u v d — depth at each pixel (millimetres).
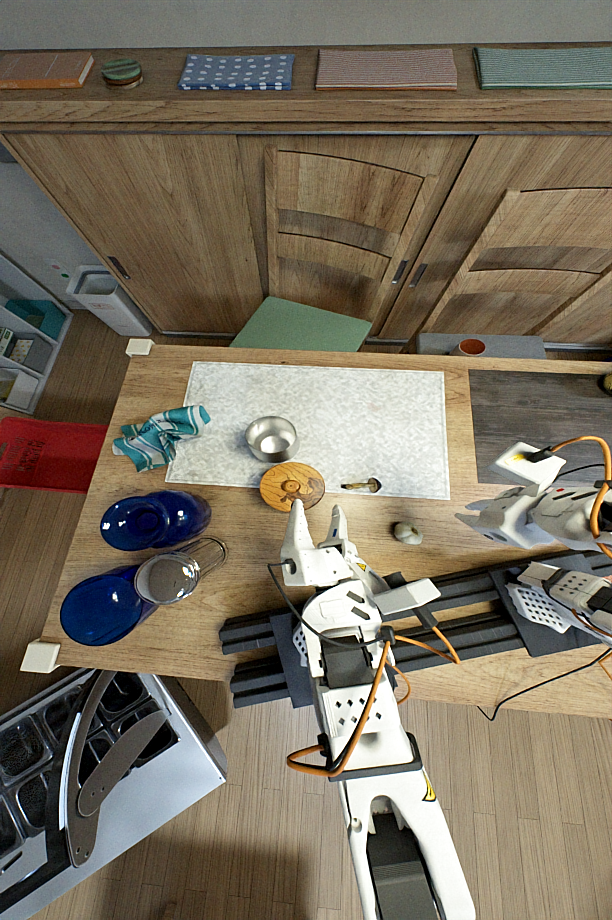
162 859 815
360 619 183
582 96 478
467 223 710
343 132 548
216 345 1342
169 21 537
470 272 649
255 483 433
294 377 486
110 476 447
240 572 399
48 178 668
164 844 825
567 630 327
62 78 522
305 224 752
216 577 398
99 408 1260
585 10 497
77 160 627
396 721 153
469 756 864
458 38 535
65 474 1157
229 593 391
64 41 569
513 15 506
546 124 518
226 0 510
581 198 505
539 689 348
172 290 1018
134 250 856
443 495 419
